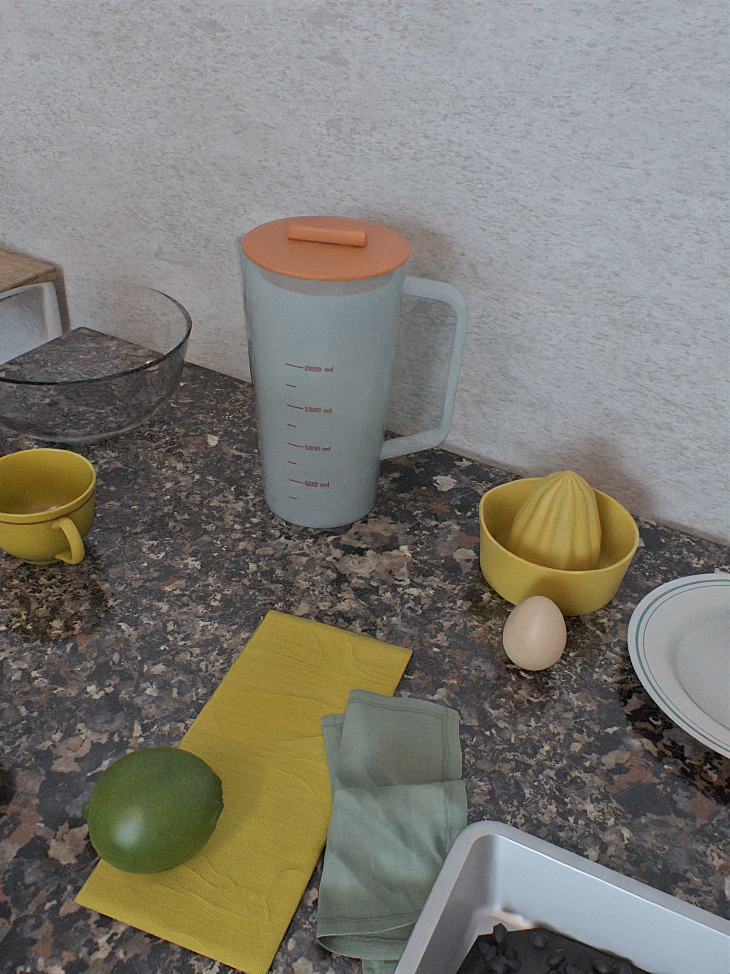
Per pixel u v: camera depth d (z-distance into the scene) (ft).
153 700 1.934
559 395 2.573
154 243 3.070
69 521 2.121
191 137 2.783
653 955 1.473
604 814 1.759
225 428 2.831
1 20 2.937
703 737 1.845
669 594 2.202
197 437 2.781
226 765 1.799
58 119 3.019
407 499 2.572
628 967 1.478
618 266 2.309
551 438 2.655
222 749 1.831
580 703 1.986
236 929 1.528
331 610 2.187
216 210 2.870
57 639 2.065
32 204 3.277
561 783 1.813
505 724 1.928
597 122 2.167
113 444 2.727
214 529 2.418
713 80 2.003
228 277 2.978
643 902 1.445
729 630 2.174
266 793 1.750
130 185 3.000
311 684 1.981
